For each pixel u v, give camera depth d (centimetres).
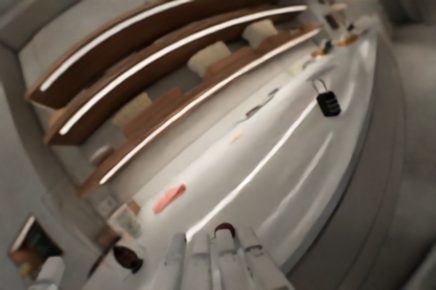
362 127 15.9
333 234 15.3
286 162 23.8
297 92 58.3
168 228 31.7
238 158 41.6
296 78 94.1
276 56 119.7
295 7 96.9
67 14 53.0
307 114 33.2
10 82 31.4
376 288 26.9
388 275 26.9
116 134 76.5
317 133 23.7
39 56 48.3
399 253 29.6
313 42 147.7
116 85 55.9
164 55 64.7
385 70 38.1
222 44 78.9
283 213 15.5
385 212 31.7
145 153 82.8
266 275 5.9
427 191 33.1
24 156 35.6
